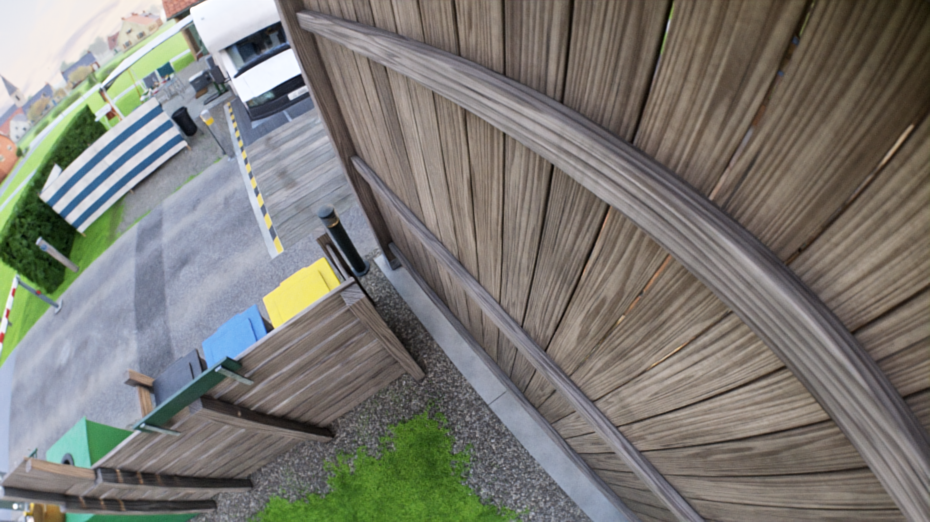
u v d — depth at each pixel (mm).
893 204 136
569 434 1557
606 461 1290
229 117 5060
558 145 445
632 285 550
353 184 1984
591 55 347
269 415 1500
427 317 2594
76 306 2976
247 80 4377
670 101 301
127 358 2505
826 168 185
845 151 161
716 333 421
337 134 1670
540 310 967
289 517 1777
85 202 3558
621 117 373
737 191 290
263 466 1986
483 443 2055
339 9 829
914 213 119
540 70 433
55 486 633
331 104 1521
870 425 176
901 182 122
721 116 259
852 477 231
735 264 297
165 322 2732
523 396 1896
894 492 139
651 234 392
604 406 962
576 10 316
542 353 1143
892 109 106
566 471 1889
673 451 717
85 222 3722
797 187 222
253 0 3673
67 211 3334
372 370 1918
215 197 3734
